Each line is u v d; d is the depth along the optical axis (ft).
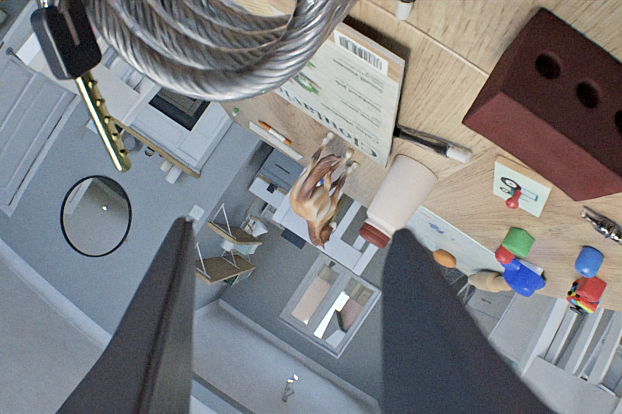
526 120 0.553
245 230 14.638
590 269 1.221
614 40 0.509
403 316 0.222
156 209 9.603
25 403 5.777
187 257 0.205
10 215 9.620
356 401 17.458
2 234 9.643
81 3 0.460
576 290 1.519
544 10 0.548
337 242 5.475
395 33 0.890
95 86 0.516
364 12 0.884
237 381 12.316
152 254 9.515
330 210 2.290
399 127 1.425
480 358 0.166
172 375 0.173
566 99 0.530
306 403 13.942
